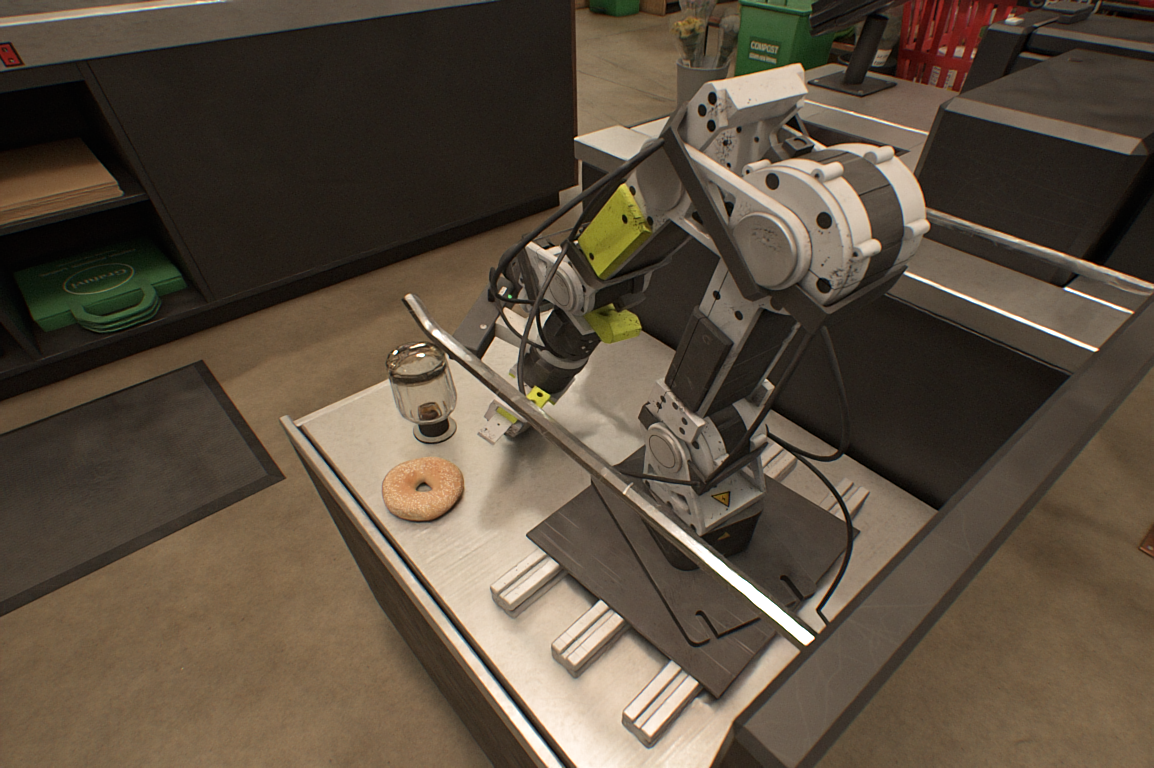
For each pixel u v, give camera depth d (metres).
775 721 0.157
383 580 0.769
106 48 1.350
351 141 1.801
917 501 0.684
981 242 0.592
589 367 0.856
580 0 5.456
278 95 1.616
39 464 1.472
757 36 2.785
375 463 0.723
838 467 0.720
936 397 0.618
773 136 0.369
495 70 1.966
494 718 0.580
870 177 0.302
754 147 0.380
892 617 0.179
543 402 0.637
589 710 0.519
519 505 0.678
